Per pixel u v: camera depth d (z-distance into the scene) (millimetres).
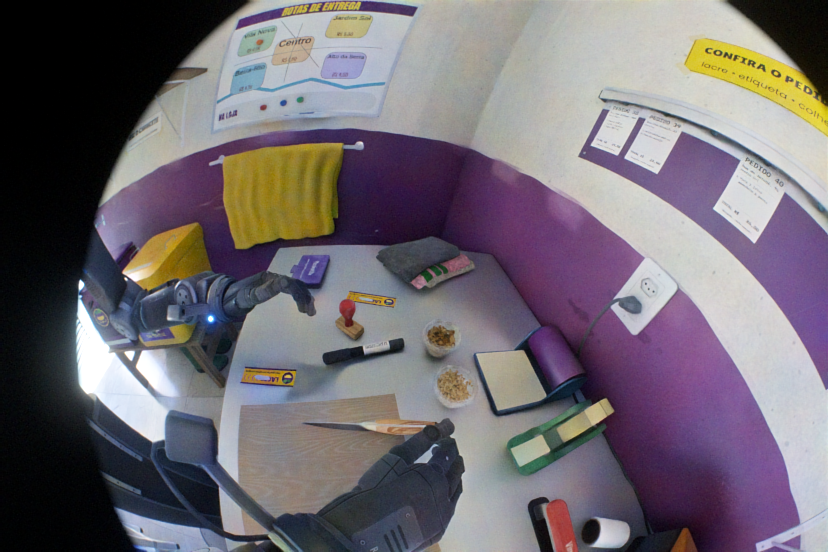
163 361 456
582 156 380
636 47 148
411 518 98
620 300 300
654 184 267
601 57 229
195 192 302
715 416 218
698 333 249
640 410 339
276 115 347
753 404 165
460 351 408
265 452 176
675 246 266
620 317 366
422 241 532
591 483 312
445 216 1101
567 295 482
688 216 233
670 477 269
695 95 127
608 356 400
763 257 142
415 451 139
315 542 51
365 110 534
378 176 802
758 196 121
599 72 257
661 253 290
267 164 451
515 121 551
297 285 206
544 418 374
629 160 291
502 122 611
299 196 633
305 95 354
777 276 127
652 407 318
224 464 131
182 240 301
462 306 492
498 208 687
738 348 192
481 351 426
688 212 231
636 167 286
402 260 476
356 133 604
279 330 289
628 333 361
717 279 214
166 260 228
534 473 300
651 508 287
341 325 329
